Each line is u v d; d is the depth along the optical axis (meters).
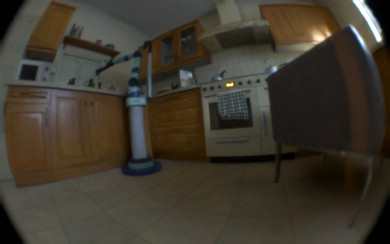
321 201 0.356
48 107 0.654
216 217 0.519
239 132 1.307
